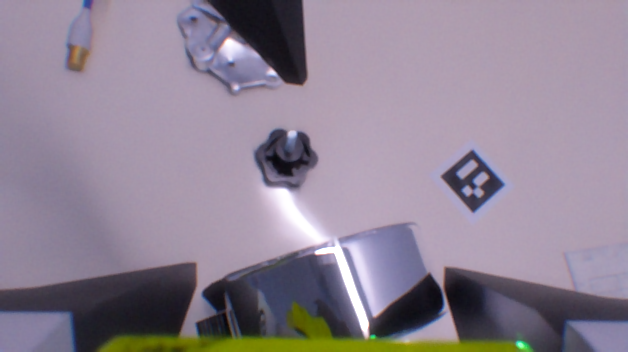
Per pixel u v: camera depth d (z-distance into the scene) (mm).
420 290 112
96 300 73
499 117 418
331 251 106
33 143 356
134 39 392
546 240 391
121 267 340
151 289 92
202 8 398
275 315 102
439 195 389
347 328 102
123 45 389
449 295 120
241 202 365
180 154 369
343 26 423
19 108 362
